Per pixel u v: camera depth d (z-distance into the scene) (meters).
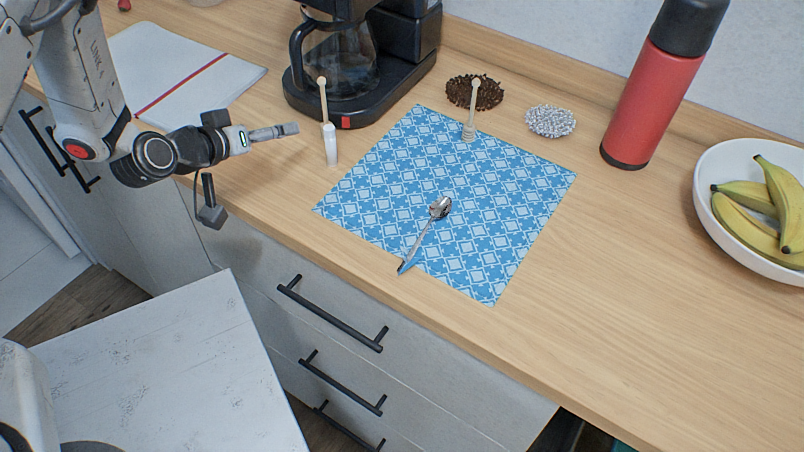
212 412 0.536
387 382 0.907
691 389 0.572
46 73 0.376
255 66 0.911
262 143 0.795
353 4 0.636
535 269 0.666
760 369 0.589
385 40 0.864
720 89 0.769
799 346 0.609
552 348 0.598
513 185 0.756
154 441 0.516
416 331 0.710
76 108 0.413
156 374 0.559
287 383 1.324
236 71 0.898
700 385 0.575
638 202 0.745
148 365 0.565
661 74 0.656
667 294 0.649
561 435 0.976
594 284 0.655
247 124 0.821
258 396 0.549
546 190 0.753
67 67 0.365
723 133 0.796
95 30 0.369
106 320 0.597
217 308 0.613
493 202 0.734
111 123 0.454
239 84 0.876
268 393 0.551
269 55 0.941
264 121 0.827
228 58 0.923
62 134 0.445
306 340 1.003
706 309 0.637
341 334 0.876
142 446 0.512
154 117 0.816
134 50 0.928
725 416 0.553
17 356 0.375
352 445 1.384
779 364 0.593
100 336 0.585
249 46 0.957
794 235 0.603
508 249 0.684
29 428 0.344
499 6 0.880
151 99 0.844
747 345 0.608
